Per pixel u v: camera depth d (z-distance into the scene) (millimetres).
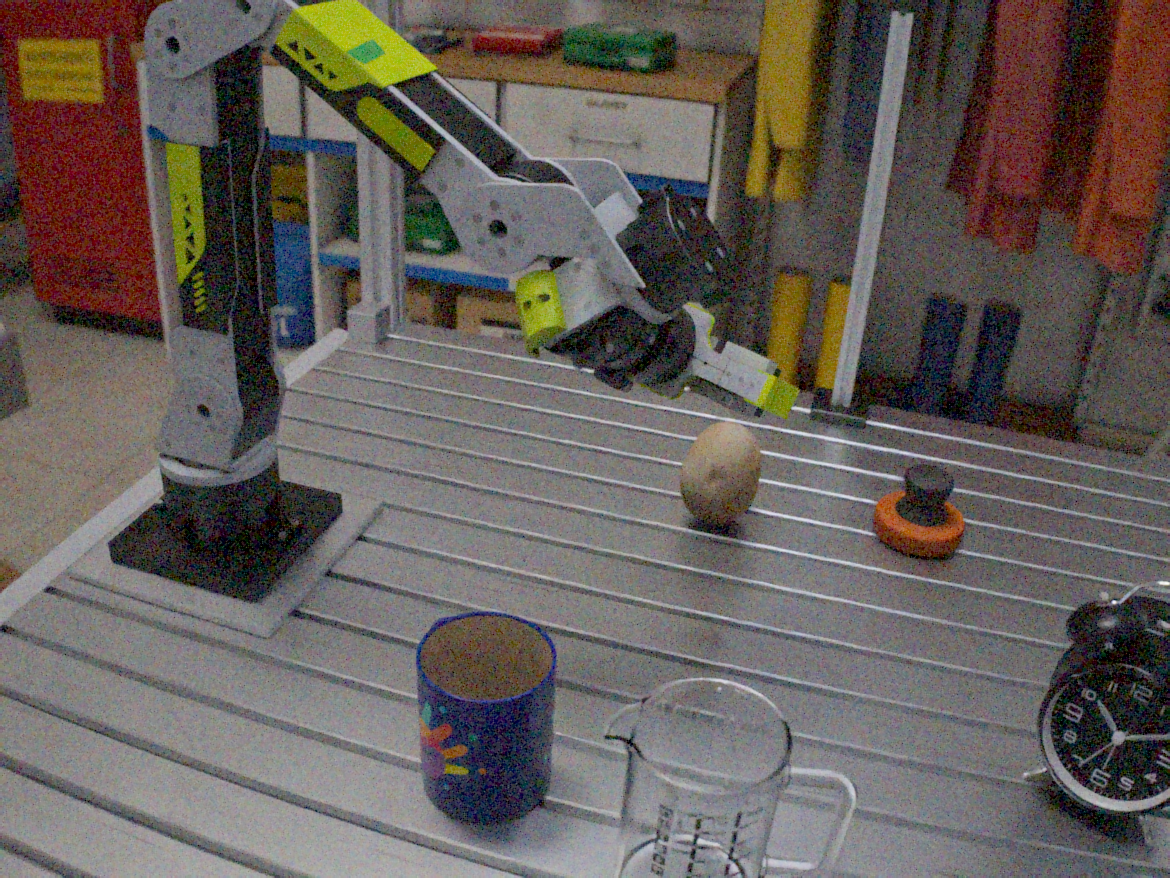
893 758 685
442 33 2406
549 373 1170
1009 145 1866
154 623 772
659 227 586
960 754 685
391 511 915
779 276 2386
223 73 657
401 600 808
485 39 2306
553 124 2229
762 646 780
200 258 698
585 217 587
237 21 606
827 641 789
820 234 2690
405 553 862
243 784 648
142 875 566
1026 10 1762
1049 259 2539
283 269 2675
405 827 616
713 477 874
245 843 594
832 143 2574
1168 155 2332
